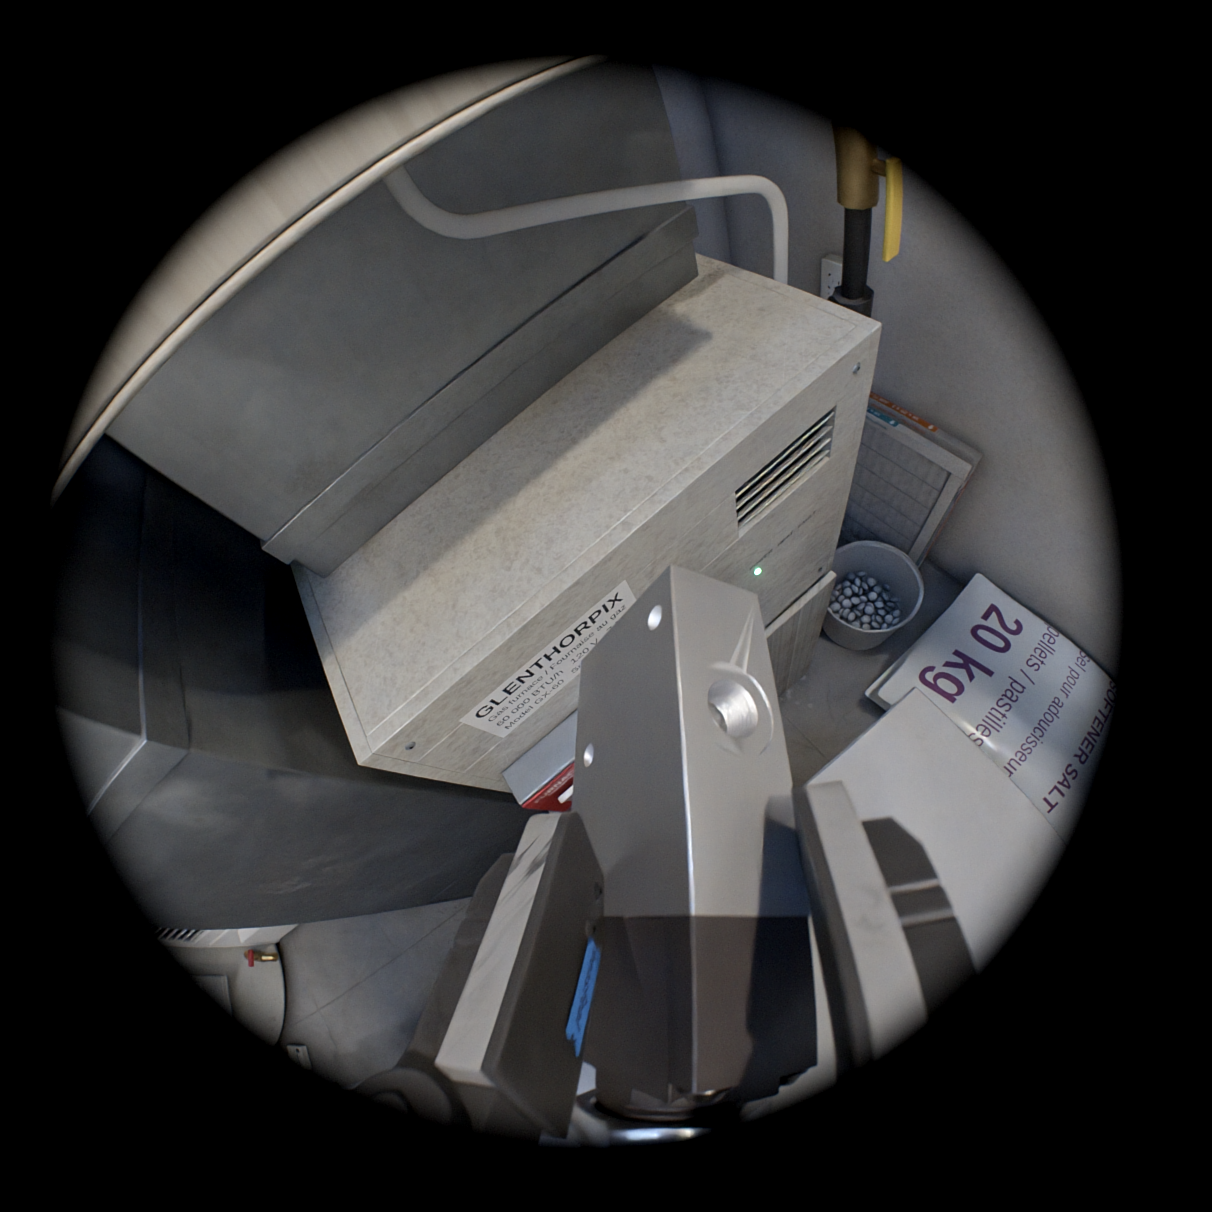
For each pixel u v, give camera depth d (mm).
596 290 380
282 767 312
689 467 338
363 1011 1093
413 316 319
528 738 458
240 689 328
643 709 80
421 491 419
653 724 76
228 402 285
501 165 281
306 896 459
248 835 335
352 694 353
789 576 590
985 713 777
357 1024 1081
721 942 54
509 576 350
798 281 878
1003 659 796
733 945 54
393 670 349
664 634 81
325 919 529
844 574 1113
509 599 341
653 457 353
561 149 292
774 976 54
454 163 266
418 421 371
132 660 253
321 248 259
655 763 72
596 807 87
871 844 53
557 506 364
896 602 1062
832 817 54
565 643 378
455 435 402
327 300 281
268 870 384
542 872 59
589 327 405
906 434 858
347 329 300
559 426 402
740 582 508
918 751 272
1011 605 845
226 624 364
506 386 399
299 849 391
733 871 59
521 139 275
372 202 257
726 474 351
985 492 841
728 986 51
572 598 342
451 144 256
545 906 55
